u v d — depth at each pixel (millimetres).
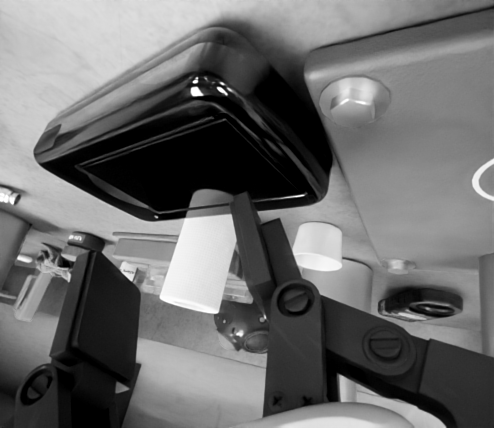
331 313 83
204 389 627
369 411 58
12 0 127
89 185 198
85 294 106
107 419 101
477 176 139
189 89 107
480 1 93
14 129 220
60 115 179
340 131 132
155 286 365
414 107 113
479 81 99
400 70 102
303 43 116
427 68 99
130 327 123
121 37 131
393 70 102
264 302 91
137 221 345
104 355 104
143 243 376
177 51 118
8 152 257
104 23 127
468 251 206
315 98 120
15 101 190
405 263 244
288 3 105
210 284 243
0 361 904
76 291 107
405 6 98
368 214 191
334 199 212
